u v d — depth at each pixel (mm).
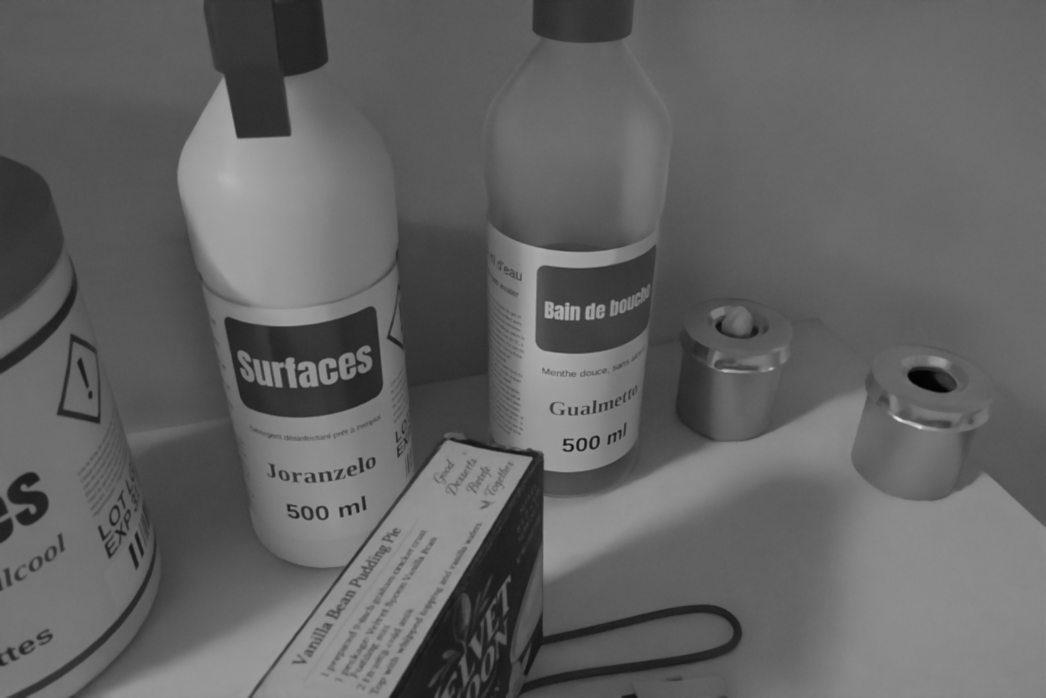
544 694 310
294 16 256
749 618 338
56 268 265
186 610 338
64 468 274
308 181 267
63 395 269
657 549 366
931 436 369
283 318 287
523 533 268
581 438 368
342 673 209
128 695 308
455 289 433
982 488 398
